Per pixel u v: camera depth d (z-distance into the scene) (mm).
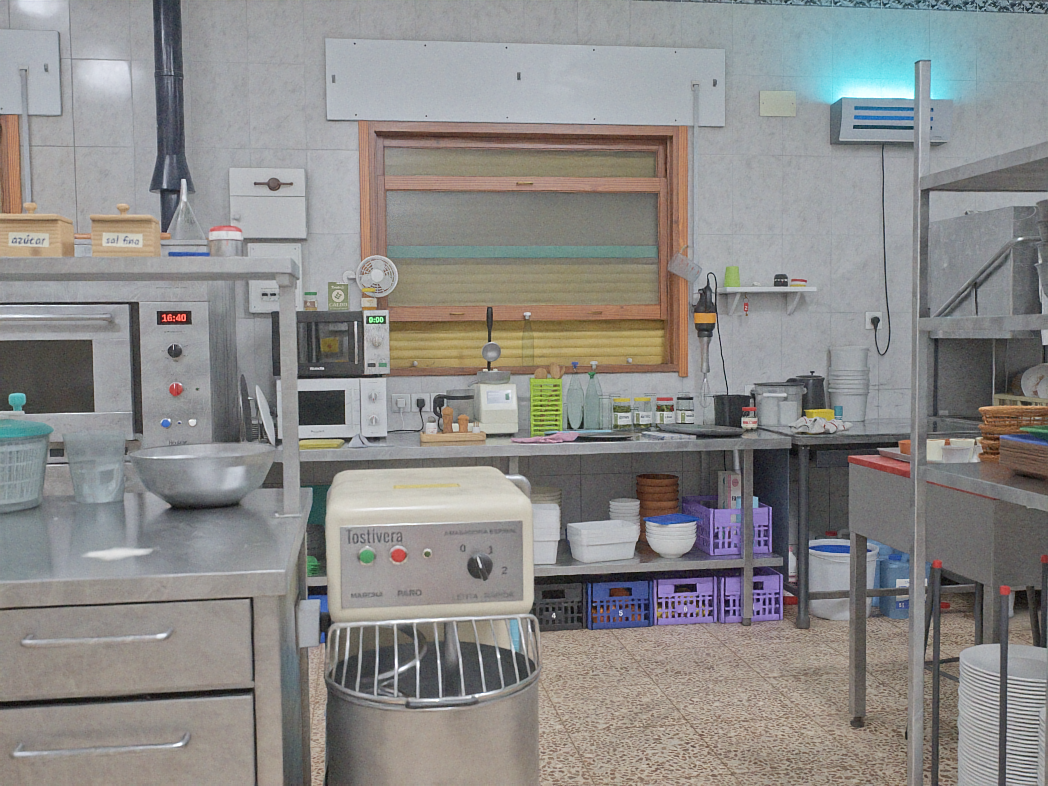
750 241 5184
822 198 5223
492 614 1974
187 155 4792
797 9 5152
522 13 4967
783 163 5186
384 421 4559
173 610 1623
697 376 5185
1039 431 2228
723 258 5170
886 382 5324
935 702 2529
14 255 1963
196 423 3966
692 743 3288
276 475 4927
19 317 3795
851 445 4534
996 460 2740
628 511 4793
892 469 3107
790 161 5190
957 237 4967
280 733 1676
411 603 1945
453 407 4679
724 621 4641
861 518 3312
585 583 4553
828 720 3469
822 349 5267
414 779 1813
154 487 2190
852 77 5211
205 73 4783
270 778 1678
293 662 2250
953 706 3585
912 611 2520
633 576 4888
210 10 4771
